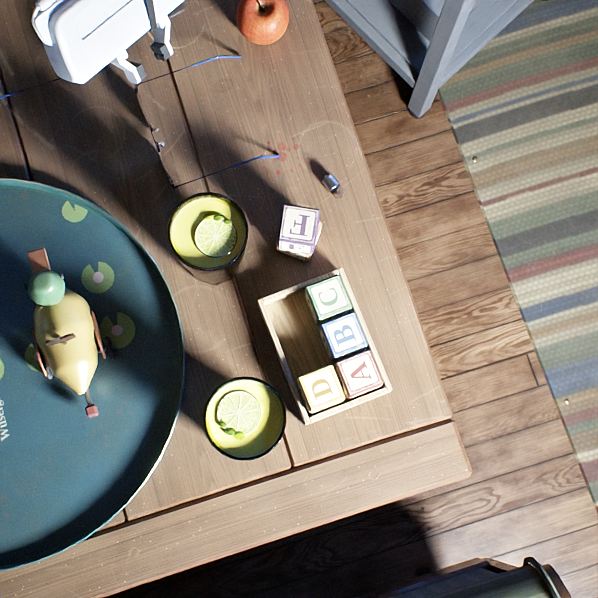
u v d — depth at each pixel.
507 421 1.927
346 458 1.155
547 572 1.281
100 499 1.136
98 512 1.133
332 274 1.166
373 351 1.150
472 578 1.512
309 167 1.219
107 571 1.126
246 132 1.225
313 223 1.119
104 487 1.139
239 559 1.868
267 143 1.223
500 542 1.885
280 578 1.864
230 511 1.141
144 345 1.170
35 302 1.070
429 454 1.158
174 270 1.192
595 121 2.038
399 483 1.151
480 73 2.052
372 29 1.920
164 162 1.216
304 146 1.224
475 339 1.955
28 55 1.237
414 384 1.172
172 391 1.160
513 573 1.274
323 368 1.125
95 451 1.146
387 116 2.036
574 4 2.084
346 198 1.212
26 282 1.180
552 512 1.897
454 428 1.164
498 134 2.029
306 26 1.252
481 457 1.913
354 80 2.049
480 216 2.001
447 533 1.885
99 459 1.144
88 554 1.129
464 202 2.006
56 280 1.062
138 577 1.126
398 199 2.004
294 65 1.243
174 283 1.189
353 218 1.208
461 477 1.156
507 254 1.983
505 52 2.062
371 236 1.204
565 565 1.880
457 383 1.938
